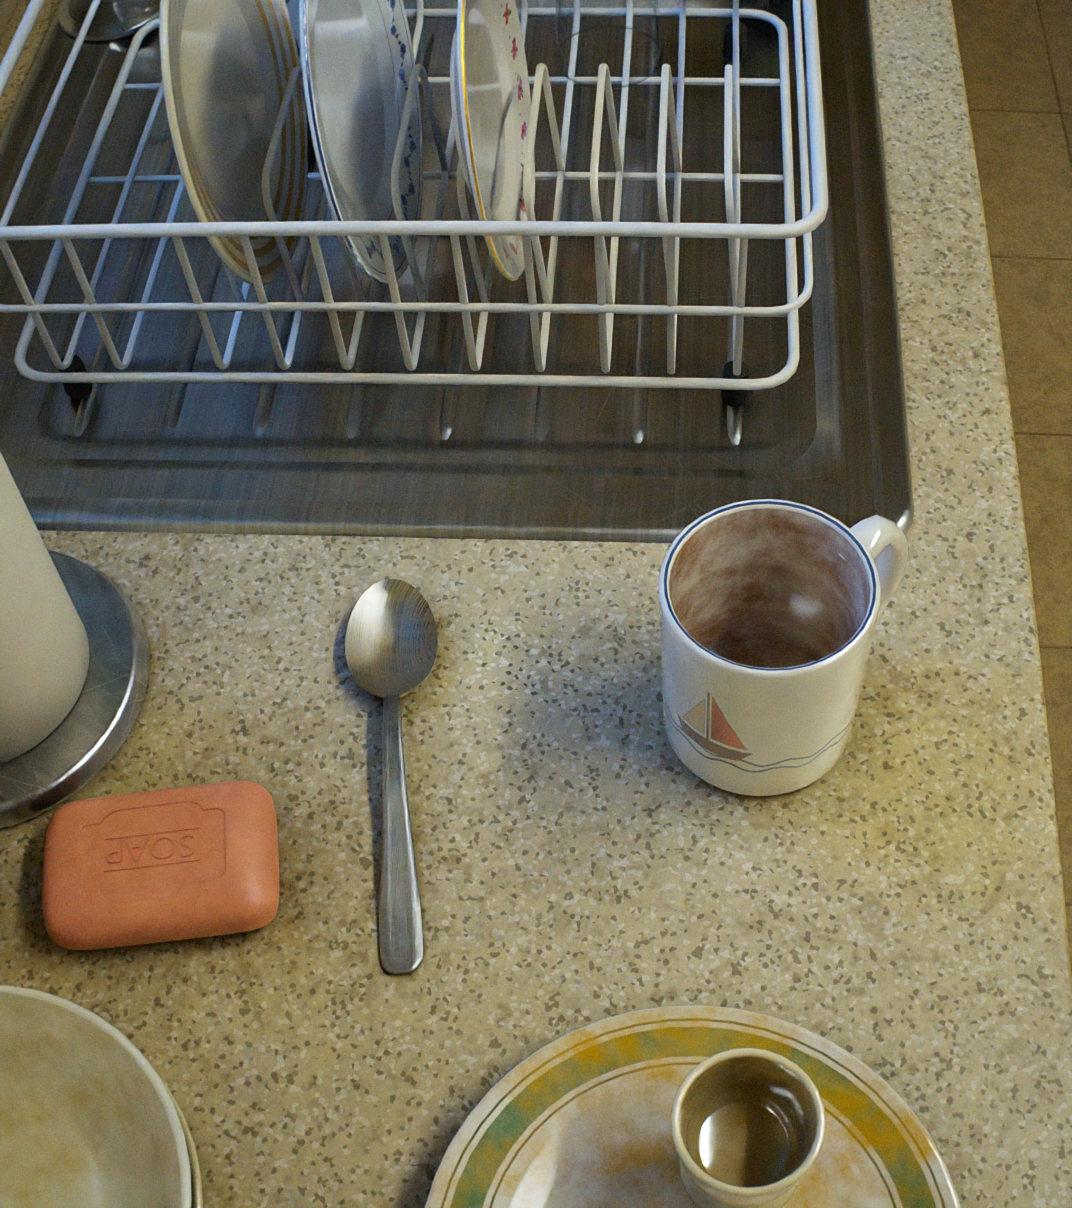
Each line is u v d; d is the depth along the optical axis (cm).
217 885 63.2
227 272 80.2
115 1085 56.5
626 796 67.6
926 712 69.1
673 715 65.8
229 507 76.8
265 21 81.6
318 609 73.7
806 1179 57.0
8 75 78.2
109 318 85.1
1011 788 66.9
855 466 76.5
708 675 60.7
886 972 62.7
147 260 87.9
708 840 66.3
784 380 77.3
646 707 70.0
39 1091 57.9
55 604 66.9
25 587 63.9
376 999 63.1
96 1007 63.4
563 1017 62.4
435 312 84.4
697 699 62.6
